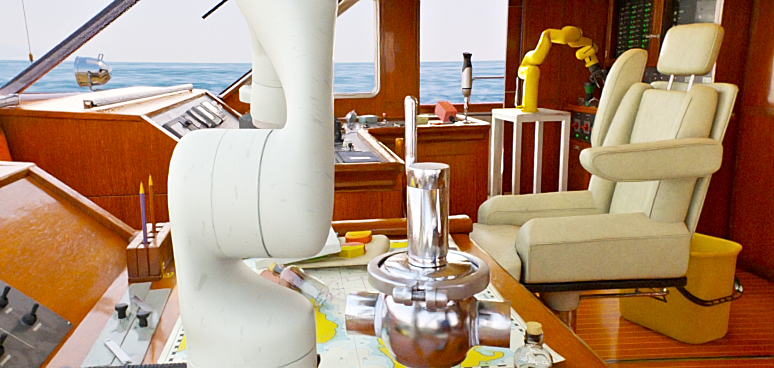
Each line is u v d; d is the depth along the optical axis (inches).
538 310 39.01
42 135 78.55
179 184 16.50
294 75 17.58
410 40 196.19
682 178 86.65
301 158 16.58
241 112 192.94
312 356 18.51
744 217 157.26
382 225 55.20
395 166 84.54
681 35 96.33
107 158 79.96
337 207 85.01
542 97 205.13
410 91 198.90
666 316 119.90
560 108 206.59
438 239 27.34
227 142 16.99
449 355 27.07
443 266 27.75
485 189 138.80
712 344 117.69
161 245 45.90
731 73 155.87
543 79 204.15
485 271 27.50
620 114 104.80
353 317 28.47
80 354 34.29
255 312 17.56
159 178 81.20
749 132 154.79
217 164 16.56
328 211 17.46
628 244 88.99
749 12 153.81
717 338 119.95
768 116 149.28
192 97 124.32
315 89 17.63
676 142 85.65
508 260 88.60
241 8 19.48
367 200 85.41
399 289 25.51
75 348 35.02
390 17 194.17
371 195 85.37
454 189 136.78
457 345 27.01
